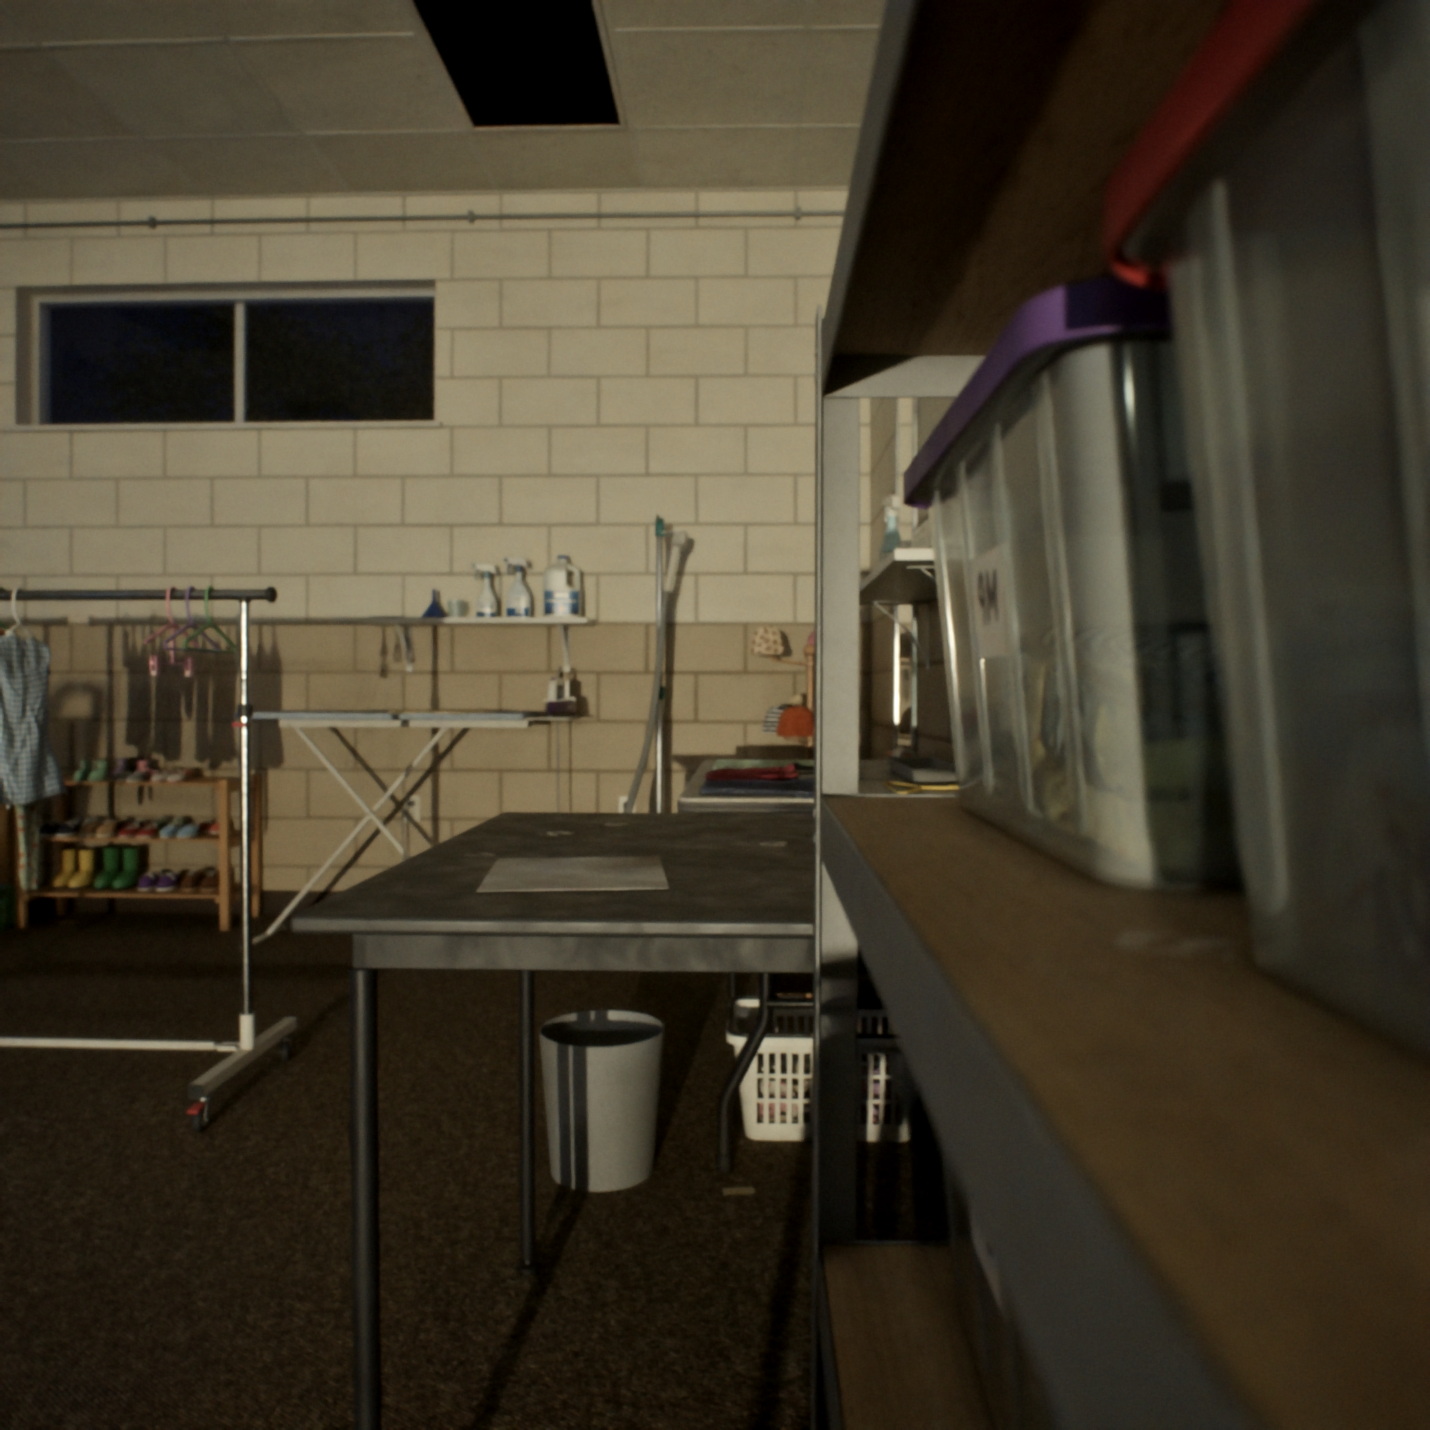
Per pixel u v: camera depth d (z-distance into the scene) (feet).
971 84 1.623
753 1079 7.606
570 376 15.174
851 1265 2.878
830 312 2.543
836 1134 2.999
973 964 1.136
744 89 12.508
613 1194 6.837
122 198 15.223
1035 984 1.057
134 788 15.416
